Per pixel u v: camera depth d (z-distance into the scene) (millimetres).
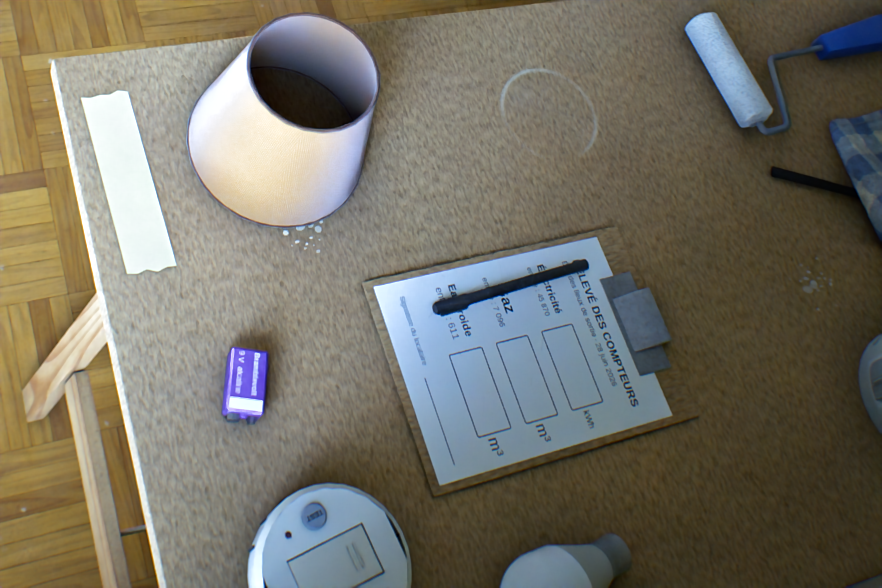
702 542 918
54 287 1646
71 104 956
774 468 966
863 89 1205
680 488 935
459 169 1026
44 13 1856
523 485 901
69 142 943
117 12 1893
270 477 853
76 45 1844
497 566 866
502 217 1014
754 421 983
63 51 1832
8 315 1610
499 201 1021
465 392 922
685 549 911
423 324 941
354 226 971
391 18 2036
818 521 953
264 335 904
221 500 836
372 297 941
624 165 1076
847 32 1210
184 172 953
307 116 1011
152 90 982
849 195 1122
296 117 1007
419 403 907
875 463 994
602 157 1074
